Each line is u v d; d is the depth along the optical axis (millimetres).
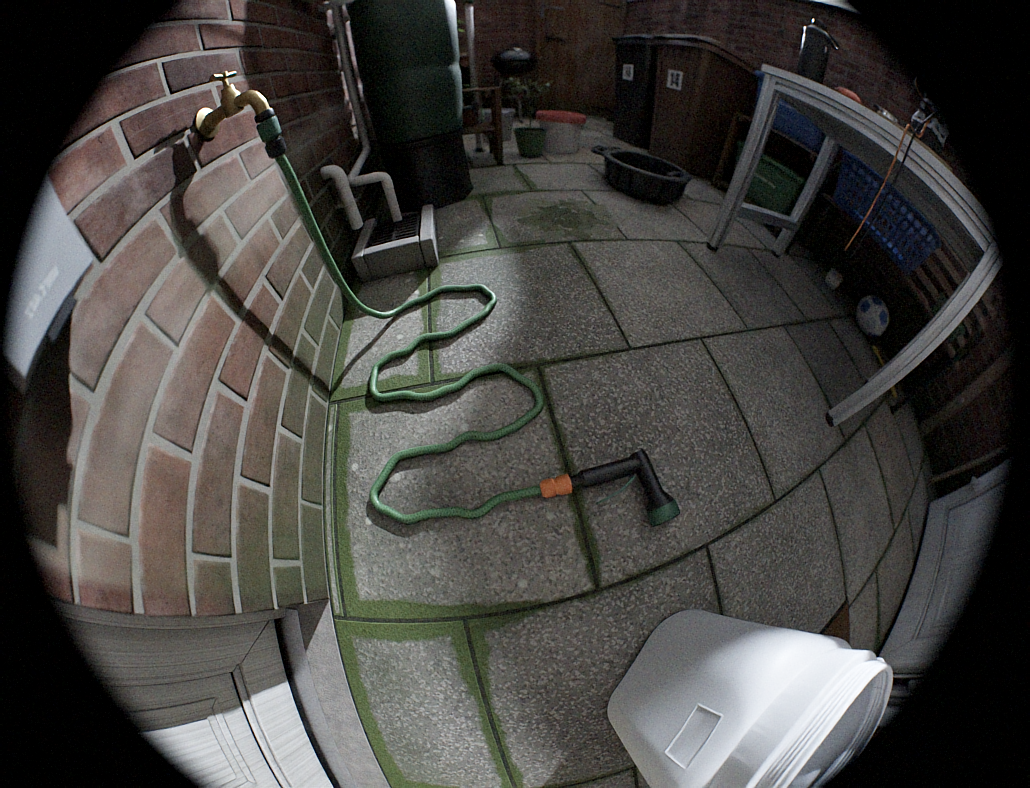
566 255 809
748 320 681
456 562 413
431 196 959
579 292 721
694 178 1392
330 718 211
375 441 525
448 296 723
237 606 170
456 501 468
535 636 344
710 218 1038
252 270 331
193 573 132
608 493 466
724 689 119
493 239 861
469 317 681
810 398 535
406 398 563
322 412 533
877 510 316
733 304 715
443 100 652
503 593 386
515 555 419
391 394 558
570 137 1350
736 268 822
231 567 193
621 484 473
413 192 941
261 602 211
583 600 373
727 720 81
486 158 1386
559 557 415
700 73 732
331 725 200
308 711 204
